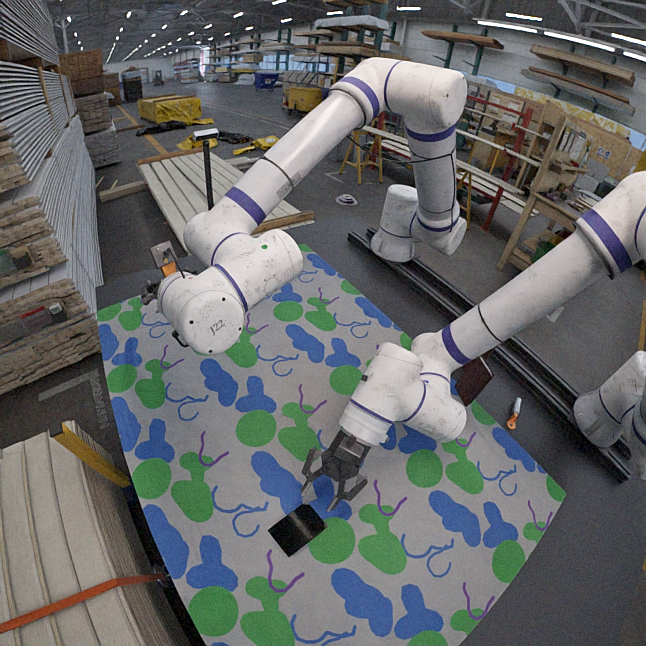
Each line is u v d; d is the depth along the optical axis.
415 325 1.066
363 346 0.969
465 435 0.770
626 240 0.345
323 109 0.572
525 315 0.512
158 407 0.730
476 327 0.583
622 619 0.376
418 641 0.407
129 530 0.870
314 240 1.402
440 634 0.415
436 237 1.050
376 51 8.399
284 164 0.564
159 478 0.600
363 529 0.582
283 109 9.469
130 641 0.462
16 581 0.456
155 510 0.546
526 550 0.538
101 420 1.329
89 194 2.614
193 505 0.573
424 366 0.661
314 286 1.156
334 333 0.995
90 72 3.019
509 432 0.783
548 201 2.138
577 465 0.702
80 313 1.337
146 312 0.965
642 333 2.485
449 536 0.573
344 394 0.836
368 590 0.485
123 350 0.840
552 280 0.459
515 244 2.613
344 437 0.529
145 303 0.577
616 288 3.147
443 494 0.649
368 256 1.354
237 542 0.532
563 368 1.965
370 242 1.355
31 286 1.094
